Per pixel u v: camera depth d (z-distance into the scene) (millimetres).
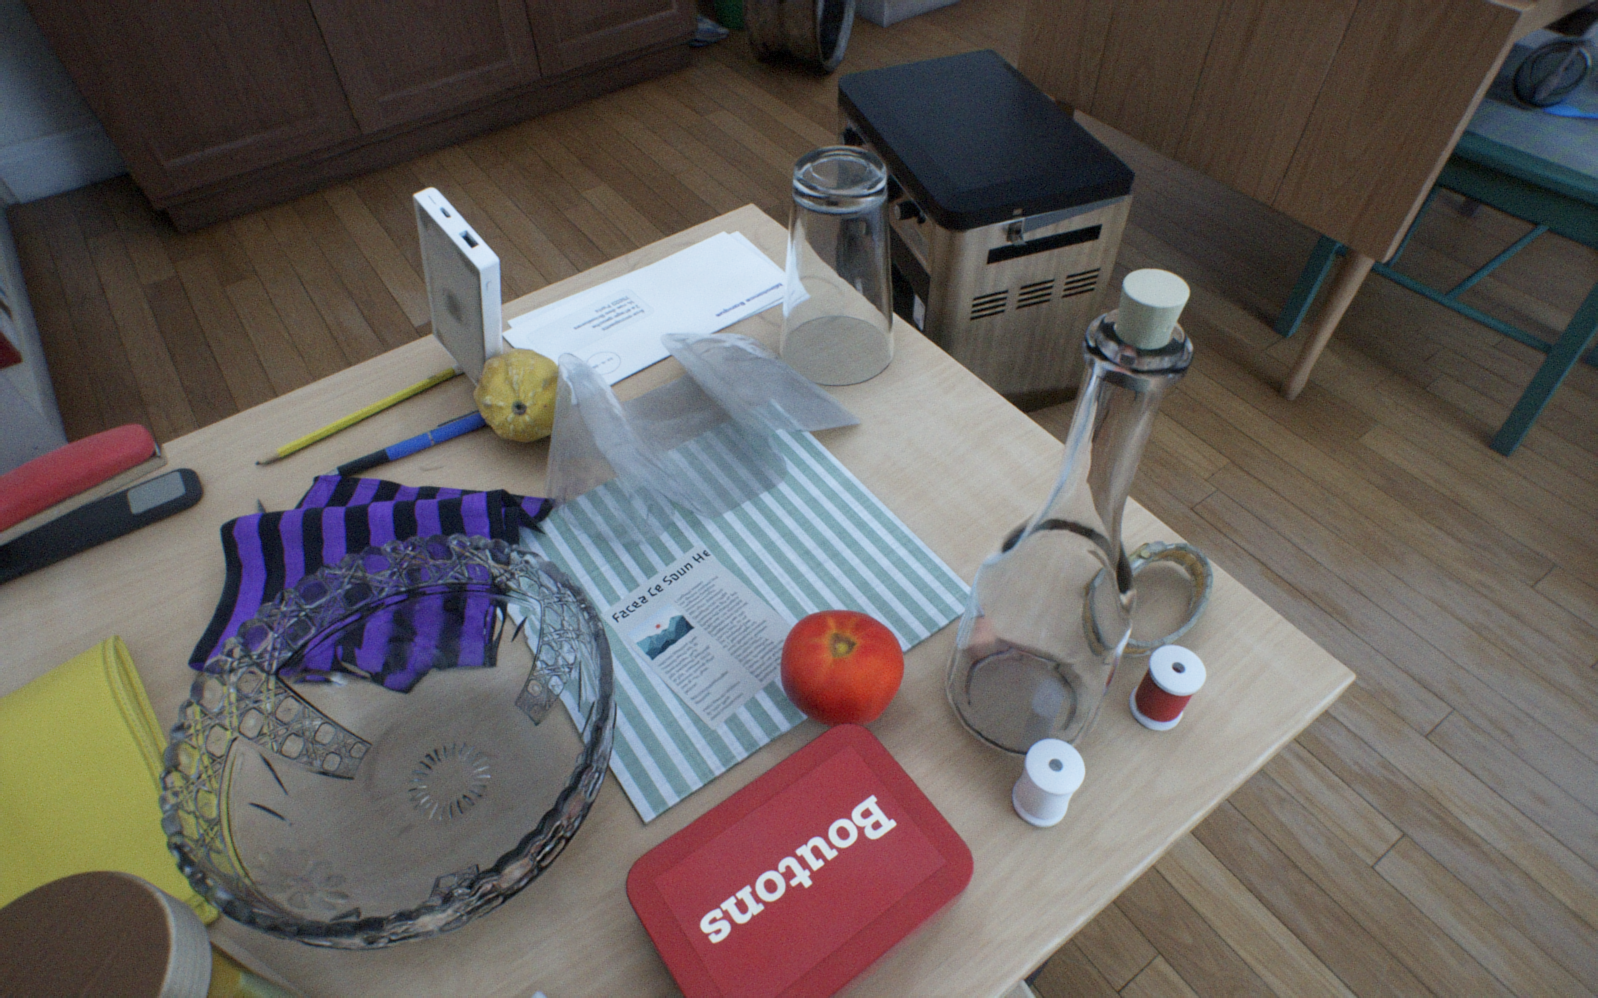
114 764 473
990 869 444
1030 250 1426
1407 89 1241
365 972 420
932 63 1602
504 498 553
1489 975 1077
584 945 426
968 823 459
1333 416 1687
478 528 543
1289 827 1196
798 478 609
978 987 410
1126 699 501
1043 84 1748
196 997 328
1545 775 1233
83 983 315
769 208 2189
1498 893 1136
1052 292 1494
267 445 647
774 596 548
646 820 461
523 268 2054
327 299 2000
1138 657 518
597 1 2380
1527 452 1616
